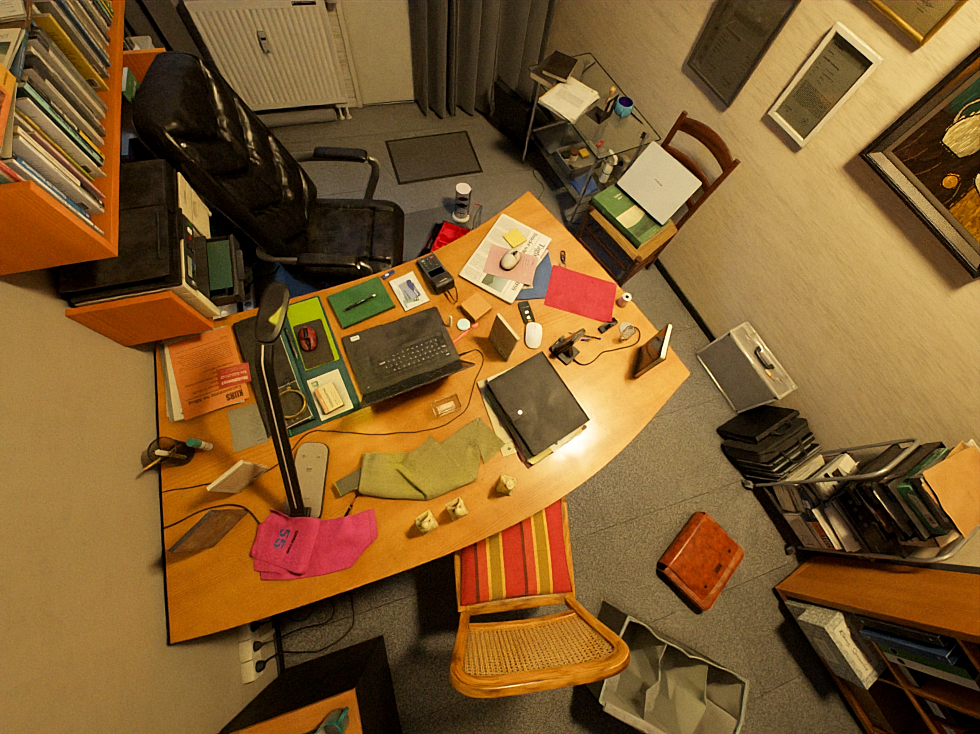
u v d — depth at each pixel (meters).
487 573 1.451
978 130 1.146
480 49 2.501
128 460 1.112
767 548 2.120
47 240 0.794
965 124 1.165
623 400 1.487
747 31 1.591
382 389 1.344
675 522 2.101
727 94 1.773
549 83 2.134
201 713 1.142
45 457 0.869
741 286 2.150
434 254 1.563
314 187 1.835
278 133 2.607
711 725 1.680
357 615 1.771
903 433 1.730
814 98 1.494
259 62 2.230
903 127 1.287
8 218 0.726
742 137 1.805
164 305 1.085
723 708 1.678
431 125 2.809
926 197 1.318
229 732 1.142
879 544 1.724
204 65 1.286
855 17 1.299
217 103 1.336
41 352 0.919
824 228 1.668
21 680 0.711
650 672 1.658
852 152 1.471
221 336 1.347
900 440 1.697
